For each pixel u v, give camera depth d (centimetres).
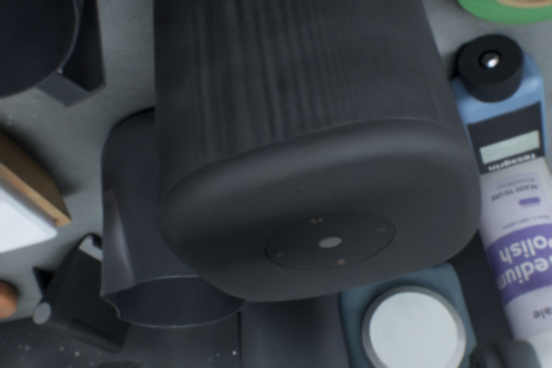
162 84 21.6
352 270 24.1
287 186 18.1
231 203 18.6
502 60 34.9
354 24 19.3
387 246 22.6
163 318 38.8
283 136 17.8
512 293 43.3
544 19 32.1
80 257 50.5
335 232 21.1
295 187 18.2
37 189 38.1
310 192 18.6
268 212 19.3
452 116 18.8
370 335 30.9
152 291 39.5
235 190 18.1
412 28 20.0
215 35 20.7
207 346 57.6
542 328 40.9
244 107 18.8
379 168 17.9
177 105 20.3
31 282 57.1
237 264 22.3
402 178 18.5
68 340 61.6
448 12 34.2
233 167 17.9
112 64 34.5
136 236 33.6
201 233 20.0
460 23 35.1
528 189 45.3
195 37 21.1
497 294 53.1
